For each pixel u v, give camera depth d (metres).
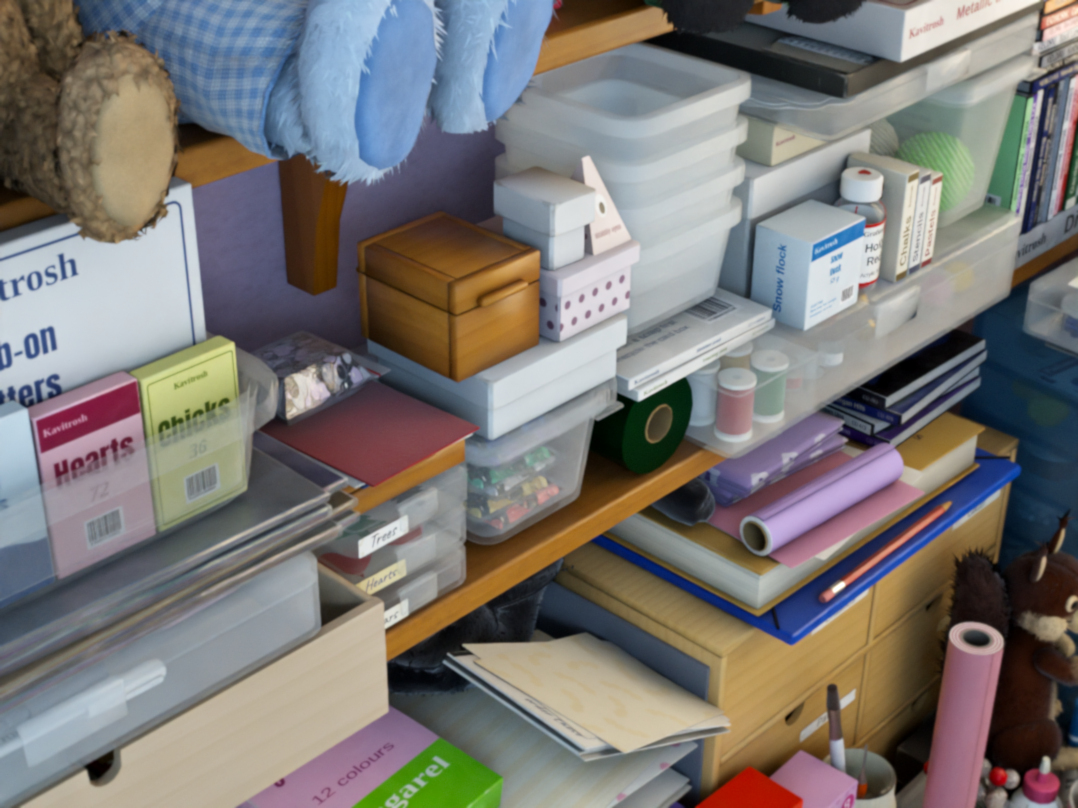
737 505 1.234
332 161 0.688
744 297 1.170
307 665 0.837
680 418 1.112
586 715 1.084
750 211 1.132
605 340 1.006
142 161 0.636
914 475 1.271
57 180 0.645
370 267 0.957
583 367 1.007
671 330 1.097
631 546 1.252
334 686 0.858
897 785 1.500
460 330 0.925
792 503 1.180
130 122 0.626
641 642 1.222
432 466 0.939
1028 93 1.299
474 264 0.934
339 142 0.676
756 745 1.264
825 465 1.284
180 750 0.791
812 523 1.190
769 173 1.131
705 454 1.139
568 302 0.976
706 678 1.187
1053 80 1.319
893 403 1.305
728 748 1.232
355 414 0.945
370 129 0.675
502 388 0.950
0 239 0.671
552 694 1.097
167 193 0.661
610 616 1.235
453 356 0.933
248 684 0.810
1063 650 1.404
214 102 0.708
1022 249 1.386
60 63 0.689
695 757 1.226
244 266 1.075
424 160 1.160
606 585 1.234
